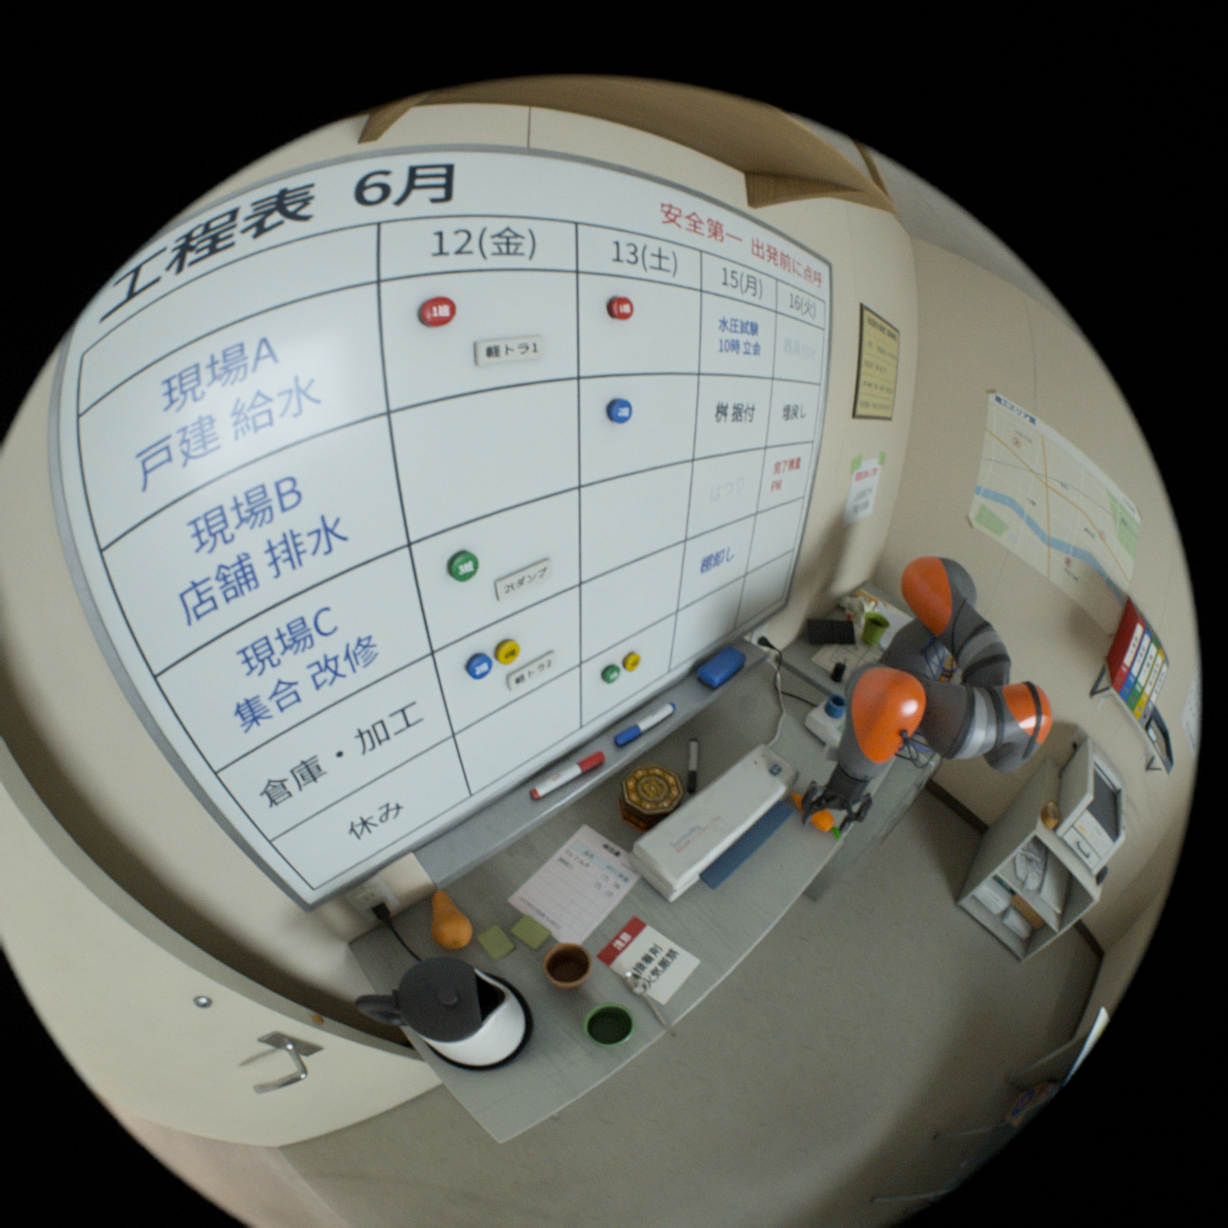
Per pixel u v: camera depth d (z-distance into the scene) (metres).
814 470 0.885
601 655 0.743
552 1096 0.545
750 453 0.711
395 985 0.675
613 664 0.777
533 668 0.647
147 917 0.262
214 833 0.443
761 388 0.634
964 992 1.148
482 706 0.631
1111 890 0.826
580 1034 0.627
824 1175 0.717
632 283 0.393
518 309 0.350
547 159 0.215
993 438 0.989
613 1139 1.005
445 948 0.734
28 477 0.102
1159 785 0.526
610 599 0.685
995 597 1.305
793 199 0.311
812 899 1.613
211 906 0.478
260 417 0.270
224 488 0.283
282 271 0.189
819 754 1.026
